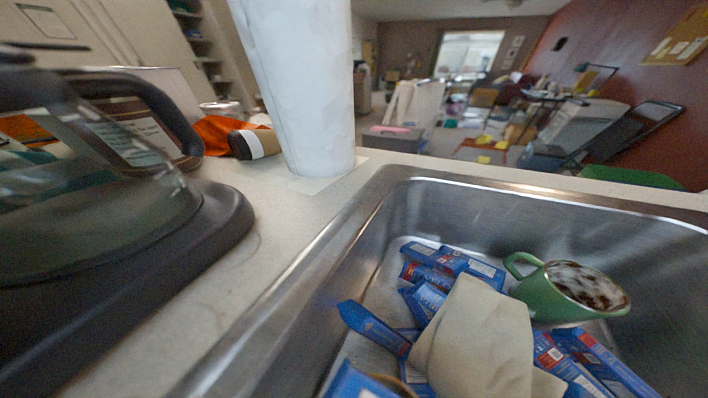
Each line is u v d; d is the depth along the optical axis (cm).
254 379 11.2
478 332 22.8
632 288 26.8
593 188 29.2
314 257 18.0
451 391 18.8
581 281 27.6
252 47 19.0
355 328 17.3
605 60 235.7
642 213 24.1
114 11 210.9
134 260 13.4
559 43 384.1
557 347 24.1
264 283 16.1
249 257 18.2
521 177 31.8
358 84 374.3
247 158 33.6
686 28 151.1
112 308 11.3
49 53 185.5
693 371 19.4
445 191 31.3
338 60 20.6
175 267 13.9
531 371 20.0
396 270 35.0
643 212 24.3
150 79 36.0
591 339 22.1
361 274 26.4
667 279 24.0
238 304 14.7
